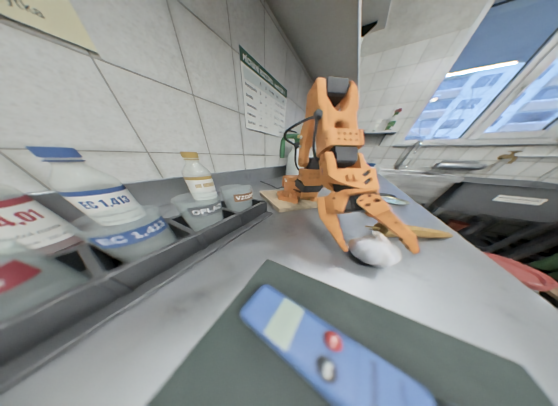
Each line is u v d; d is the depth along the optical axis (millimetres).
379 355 79
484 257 165
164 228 129
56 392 66
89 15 162
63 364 75
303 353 67
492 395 66
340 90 165
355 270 141
